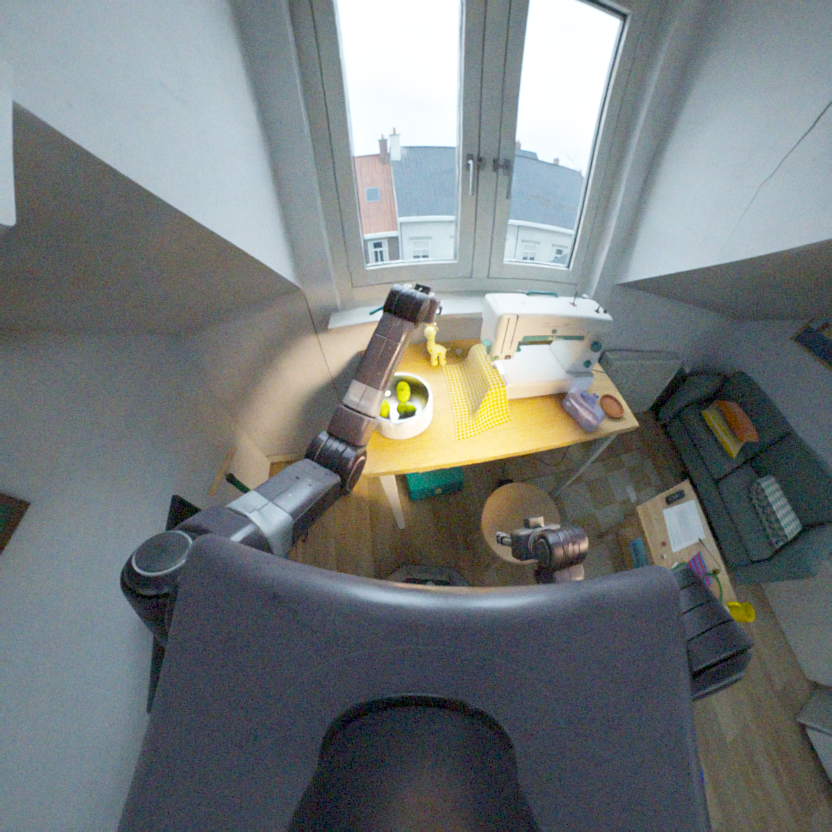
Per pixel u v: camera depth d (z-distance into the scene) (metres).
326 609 0.087
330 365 1.004
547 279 0.856
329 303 0.789
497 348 0.640
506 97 0.324
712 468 0.944
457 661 0.073
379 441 0.704
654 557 0.689
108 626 0.242
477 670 0.070
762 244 0.207
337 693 0.063
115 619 0.266
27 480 0.170
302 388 1.075
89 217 0.100
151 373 0.581
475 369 0.789
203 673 0.058
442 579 0.894
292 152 0.374
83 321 0.261
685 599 0.101
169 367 0.678
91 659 0.176
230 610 0.080
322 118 0.343
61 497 0.233
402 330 0.435
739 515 0.712
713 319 0.920
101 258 0.159
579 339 0.634
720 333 1.020
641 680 0.052
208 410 0.933
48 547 0.182
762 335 0.784
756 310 0.601
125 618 0.292
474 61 0.250
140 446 0.517
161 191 0.133
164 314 0.475
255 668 0.065
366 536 1.243
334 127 0.372
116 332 0.405
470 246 0.743
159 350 0.616
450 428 0.722
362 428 0.431
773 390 0.767
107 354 0.386
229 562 0.096
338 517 1.302
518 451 0.674
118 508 0.388
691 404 1.208
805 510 0.481
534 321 0.578
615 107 0.290
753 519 0.639
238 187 0.281
